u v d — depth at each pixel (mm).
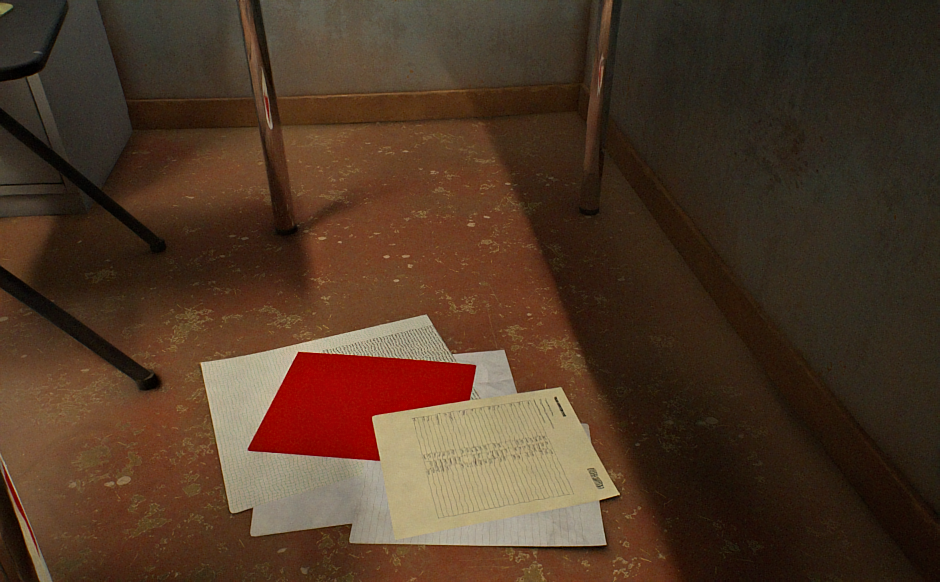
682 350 1243
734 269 1294
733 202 1281
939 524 879
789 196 1116
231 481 1019
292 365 1212
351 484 1012
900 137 893
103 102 1791
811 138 1056
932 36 843
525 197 1694
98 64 1789
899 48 890
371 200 1684
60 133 1533
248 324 1306
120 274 1437
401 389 1163
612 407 1132
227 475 1028
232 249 1511
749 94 1210
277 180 1493
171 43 1907
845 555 931
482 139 1962
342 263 1468
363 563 915
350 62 1978
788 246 1128
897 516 937
